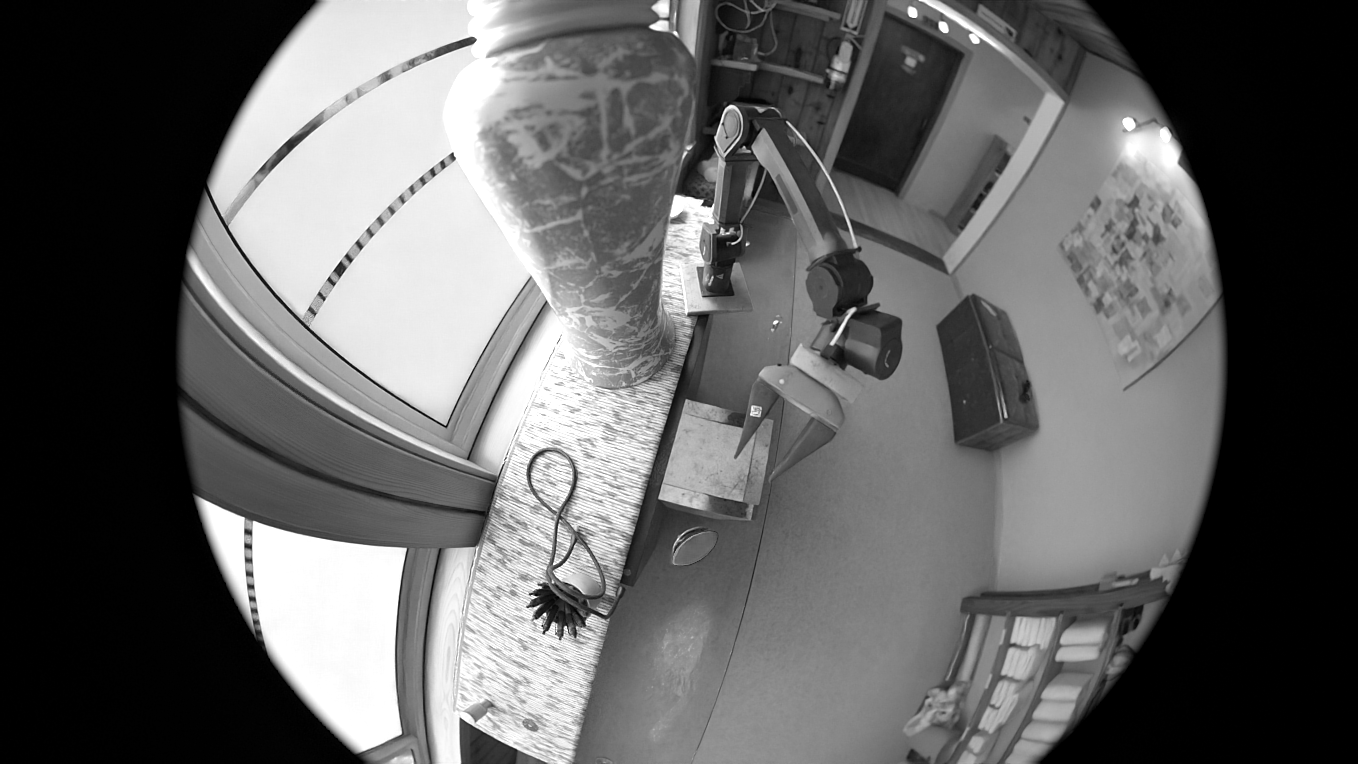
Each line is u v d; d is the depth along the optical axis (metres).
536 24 0.105
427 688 0.191
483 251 0.510
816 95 1.391
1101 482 0.452
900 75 1.682
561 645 0.339
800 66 1.244
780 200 2.197
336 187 0.143
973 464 1.327
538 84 0.132
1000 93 1.170
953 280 2.149
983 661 0.582
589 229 0.272
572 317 0.426
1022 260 1.289
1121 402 0.430
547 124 0.159
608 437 0.547
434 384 0.452
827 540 1.131
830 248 0.330
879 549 1.105
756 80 1.407
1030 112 1.084
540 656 0.317
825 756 0.474
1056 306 0.981
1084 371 0.730
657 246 0.375
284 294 0.107
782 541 1.127
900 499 1.229
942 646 0.775
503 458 0.540
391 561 0.294
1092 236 0.593
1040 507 0.827
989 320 1.323
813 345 0.389
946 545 1.092
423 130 0.244
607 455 0.530
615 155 0.208
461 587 0.381
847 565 1.071
